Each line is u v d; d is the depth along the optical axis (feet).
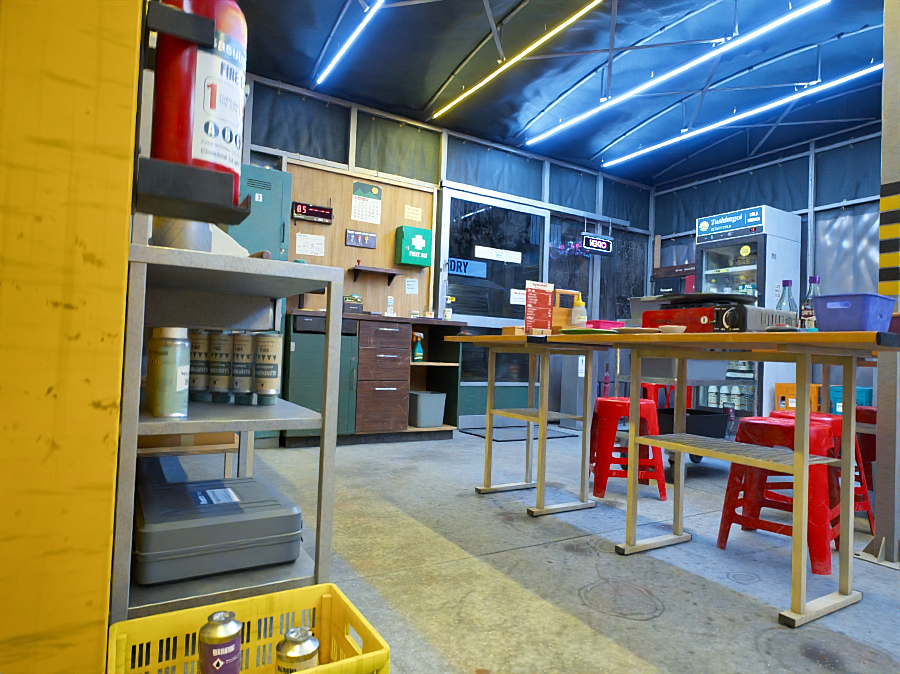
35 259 1.496
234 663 3.090
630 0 10.878
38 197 1.500
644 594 5.139
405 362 12.998
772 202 16.668
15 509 1.472
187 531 3.950
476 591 5.063
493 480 9.541
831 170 15.264
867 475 9.883
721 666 3.970
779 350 4.606
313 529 6.610
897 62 6.379
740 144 17.605
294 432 11.649
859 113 14.775
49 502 1.510
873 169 14.435
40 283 1.502
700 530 7.161
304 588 3.705
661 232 20.010
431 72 13.616
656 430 8.796
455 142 16.036
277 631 3.602
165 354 3.865
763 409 14.597
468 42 12.902
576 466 11.049
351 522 6.932
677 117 16.348
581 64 13.539
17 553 1.474
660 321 5.969
